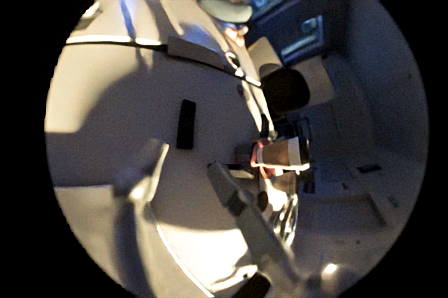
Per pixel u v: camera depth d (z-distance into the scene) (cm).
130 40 8.8
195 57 20.8
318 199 145.8
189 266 7.5
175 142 15.2
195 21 23.9
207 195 16.8
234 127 27.4
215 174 6.6
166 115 14.9
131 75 10.2
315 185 195.0
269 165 18.5
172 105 16.0
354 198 89.8
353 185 114.6
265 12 148.2
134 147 10.0
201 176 17.1
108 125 7.2
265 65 92.5
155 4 10.6
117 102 8.5
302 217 130.1
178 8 18.0
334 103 280.3
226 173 6.4
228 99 28.4
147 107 12.5
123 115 9.2
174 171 13.8
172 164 13.9
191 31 21.6
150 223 7.3
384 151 102.3
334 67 249.7
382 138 114.4
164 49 16.2
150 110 12.8
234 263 13.5
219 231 15.4
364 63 112.7
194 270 7.4
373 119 153.5
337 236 49.2
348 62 191.6
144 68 12.1
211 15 34.6
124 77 9.2
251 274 14.2
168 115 15.2
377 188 58.7
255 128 35.5
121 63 8.4
